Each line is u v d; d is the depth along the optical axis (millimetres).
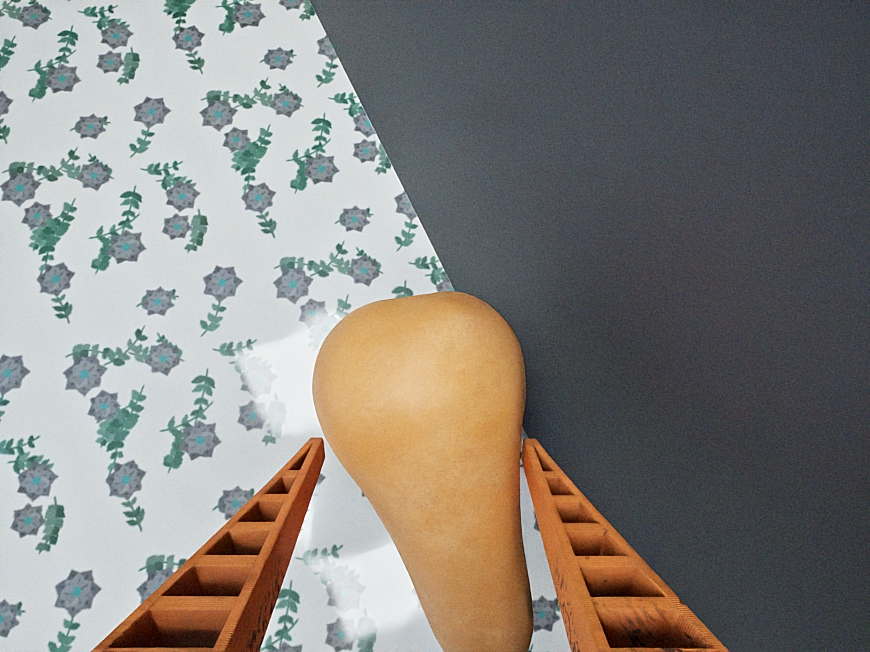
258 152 303
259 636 83
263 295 285
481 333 109
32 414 264
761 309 66
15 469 258
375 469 106
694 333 82
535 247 135
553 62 87
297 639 249
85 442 263
